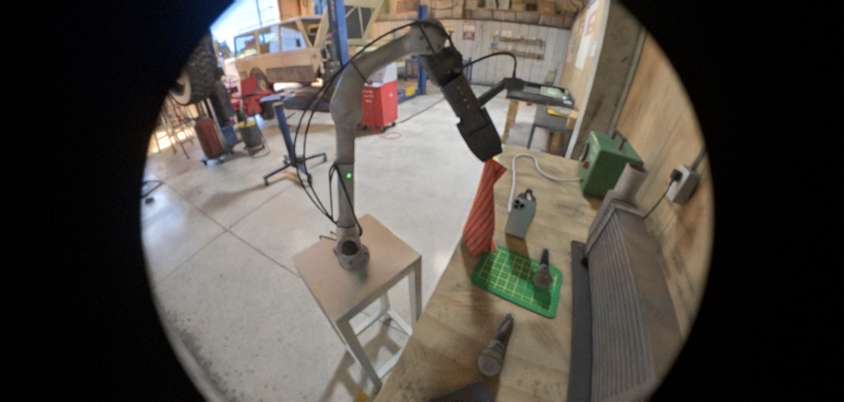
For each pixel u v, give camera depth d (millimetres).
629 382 275
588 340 471
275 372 1100
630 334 323
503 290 597
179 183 2662
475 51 7397
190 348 1111
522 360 460
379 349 1252
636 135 1109
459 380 433
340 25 3087
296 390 1044
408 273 740
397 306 1468
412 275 786
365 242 783
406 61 7933
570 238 754
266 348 1197
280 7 7946
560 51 6304
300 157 2618
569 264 667
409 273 745
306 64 4516
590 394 381
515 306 563
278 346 1216
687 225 595
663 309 309
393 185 2585
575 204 911
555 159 1243
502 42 6881
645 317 304
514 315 528
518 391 412
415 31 388
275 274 1617
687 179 579
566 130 1962
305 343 1248
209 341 1171
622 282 406
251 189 2512
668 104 807
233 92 4270
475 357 469
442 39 408
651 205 847
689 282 524
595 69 1314
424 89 6243
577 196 958
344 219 609
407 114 4769
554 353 468
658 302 320
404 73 8918
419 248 1865
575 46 4321
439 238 1956
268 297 1464
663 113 847
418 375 440
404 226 2064
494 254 694
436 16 7286
